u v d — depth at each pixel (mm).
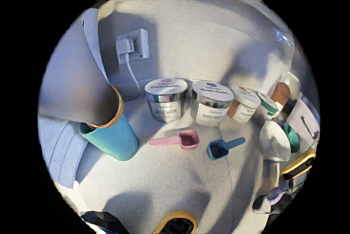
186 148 126
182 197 81
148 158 124
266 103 138
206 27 121
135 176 98
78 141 83
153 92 139
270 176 69
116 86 235
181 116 199
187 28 129
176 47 169
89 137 52
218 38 138
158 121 186
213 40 145
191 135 153
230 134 160
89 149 112
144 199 73
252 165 102
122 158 104
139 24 110
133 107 224
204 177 102
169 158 127
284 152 69
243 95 147
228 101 124
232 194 74
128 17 83
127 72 215
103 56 156
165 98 136
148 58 190
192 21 112
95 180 69
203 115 156
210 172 107
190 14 96
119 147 89
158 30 132
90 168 82
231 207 56
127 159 113
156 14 94
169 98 138
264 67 155
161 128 172
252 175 87
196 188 90
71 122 69
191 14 96
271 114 137
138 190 82
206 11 83
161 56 187
